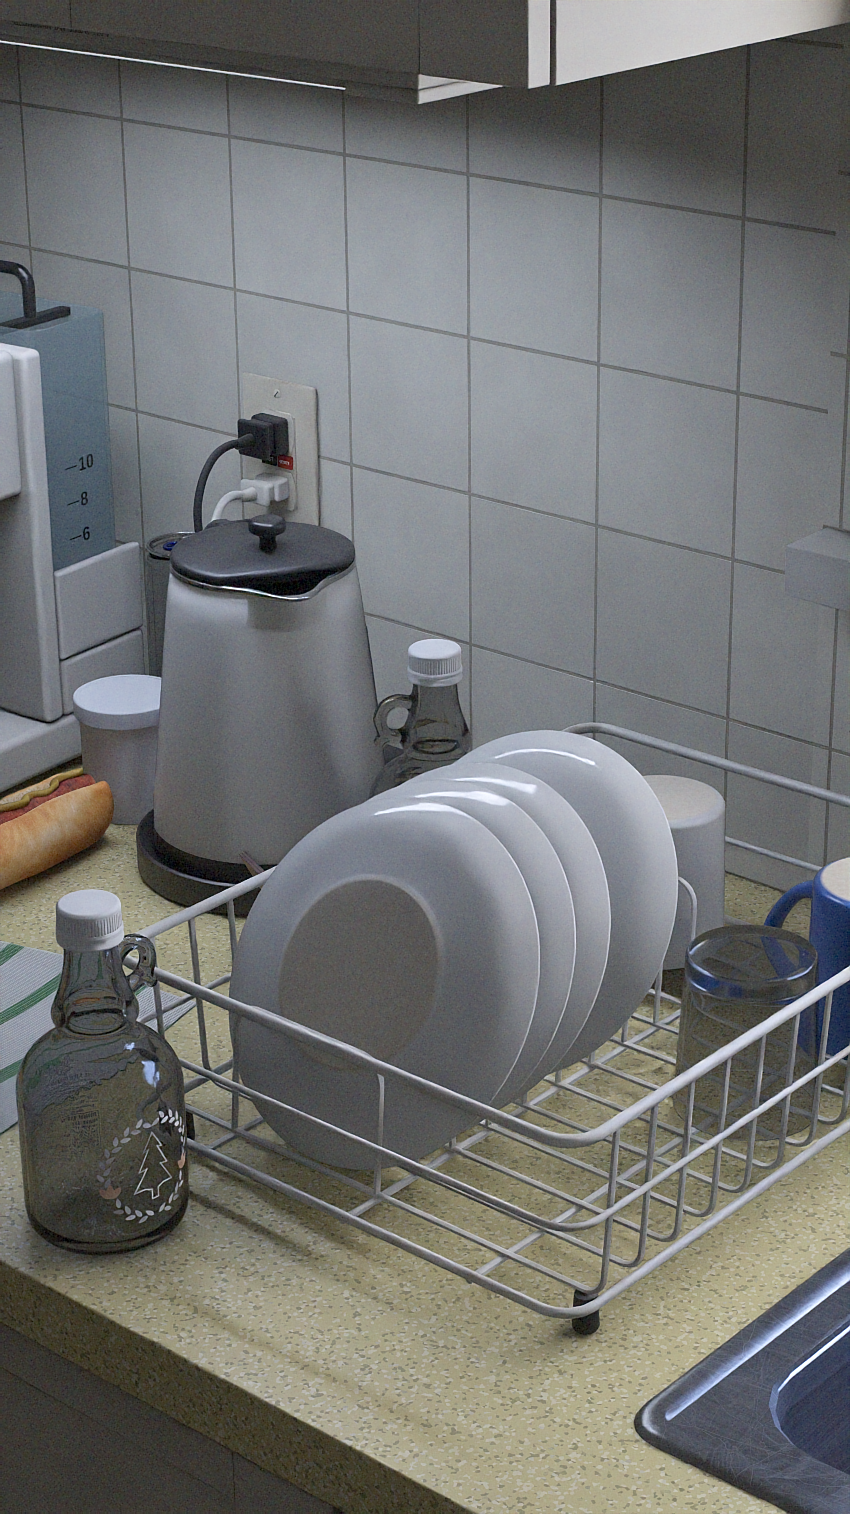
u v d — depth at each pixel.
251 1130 1.560
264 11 1.468
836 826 1.786
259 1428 1.338
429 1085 1.353
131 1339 1.386
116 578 2.019
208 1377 1.353
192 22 1.505
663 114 1.706
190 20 1.505
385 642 2.003
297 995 1.493
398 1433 1.306
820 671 1.757
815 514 1.723
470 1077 1.432
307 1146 1.484
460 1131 1.438
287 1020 1.470
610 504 1.827
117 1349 1.397
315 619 1.762
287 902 1.519
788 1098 1.451
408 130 1.843
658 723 1.857
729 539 1.772
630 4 1.412
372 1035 1.459
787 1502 1.251
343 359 1.945
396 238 1.879
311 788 1.792
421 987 1.450
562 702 1.908
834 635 1.741
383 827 1.499
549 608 1.890
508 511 1.888
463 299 1.857
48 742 2.001
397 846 1.488
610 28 1.405
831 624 1.740
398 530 1.960
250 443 1.976
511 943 1.440
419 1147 1.446
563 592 1.877
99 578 2.005
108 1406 1.491
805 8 1.530
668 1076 1.611
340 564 1.777
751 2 1.490
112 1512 1.535
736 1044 1.388
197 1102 1.589
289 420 1.988
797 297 1.683
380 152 1.865
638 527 1.818
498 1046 1.430
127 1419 1.483
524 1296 1.365
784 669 1.775
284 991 1.499
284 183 1.931
